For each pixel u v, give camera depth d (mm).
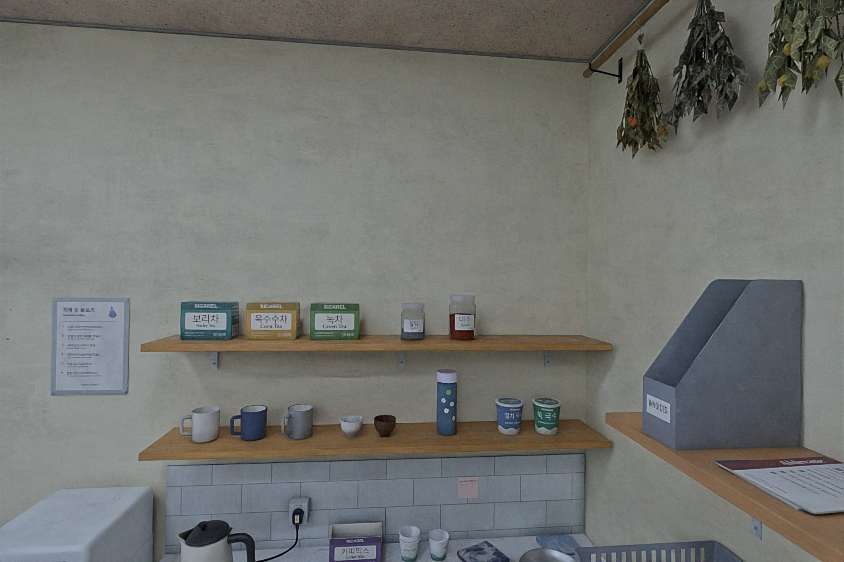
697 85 904
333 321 1378
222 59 1478
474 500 1552
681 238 1113
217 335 1339
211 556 1164
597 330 1532
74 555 1085
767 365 776
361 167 1526
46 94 1419
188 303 1334
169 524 1441
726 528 956
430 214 1552
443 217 1557
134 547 1302
